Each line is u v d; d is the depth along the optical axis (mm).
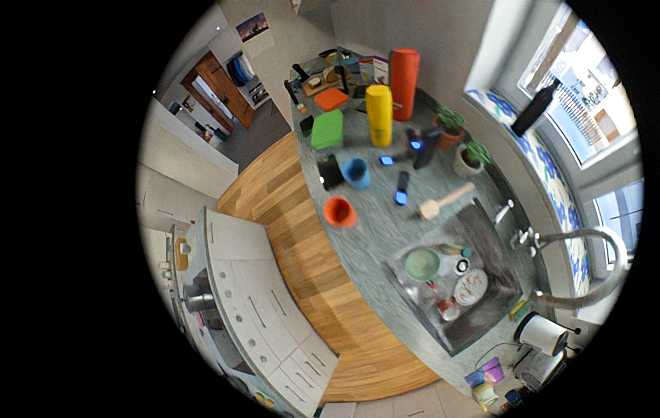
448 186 462
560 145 245
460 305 476
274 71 852
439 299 499
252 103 2088
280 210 1337
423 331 285
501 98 400
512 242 338
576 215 212
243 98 1675
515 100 365
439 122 453
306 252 1193
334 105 526
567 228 202
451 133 439
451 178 472
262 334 318
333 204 376
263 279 735
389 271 497
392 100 474
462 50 265
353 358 714
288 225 1282
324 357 549
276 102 1204
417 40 365
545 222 274
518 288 321
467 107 420
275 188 1433
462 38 228
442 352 235
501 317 271
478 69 297
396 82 384
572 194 244
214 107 1184
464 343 261
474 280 518
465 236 607
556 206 234
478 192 454
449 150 513
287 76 1021
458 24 194
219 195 1332
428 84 515
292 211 1339
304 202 1379
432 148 379
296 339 527
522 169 325
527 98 295
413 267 555
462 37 225
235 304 310
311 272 1121
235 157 1666
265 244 1045
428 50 370
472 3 103
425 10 215
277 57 735
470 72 307
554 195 247
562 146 237
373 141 495
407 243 400
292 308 804
